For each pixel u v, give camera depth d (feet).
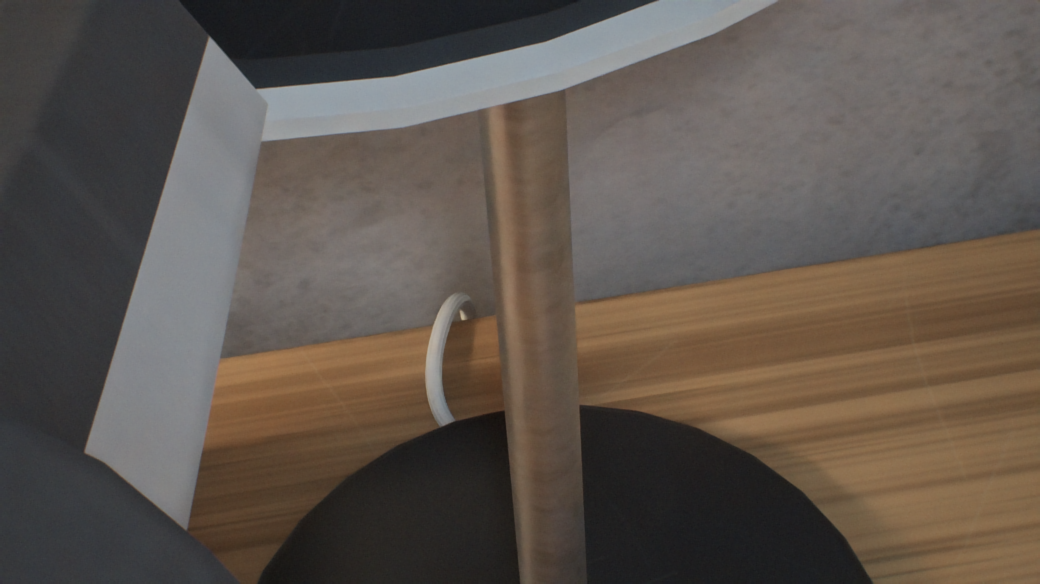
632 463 1.926
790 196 2.121
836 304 2.056
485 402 2.020
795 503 1.908
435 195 2.043
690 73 1.967
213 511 1.976
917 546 1.931
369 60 1.141
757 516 1.897
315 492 1.982
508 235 1.338
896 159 2.102
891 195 2.143
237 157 0.257
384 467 1.942
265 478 1.991
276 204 2.019
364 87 1.147
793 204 2.131
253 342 2.171
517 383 1.458
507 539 1.880
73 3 0.250
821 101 2.022
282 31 1.129
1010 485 1.957
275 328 2.159
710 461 1.929
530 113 1.251
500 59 1.164
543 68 1.162
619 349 2.042
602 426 1.952
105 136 0.224
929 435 1.984
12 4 0.247
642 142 2.029
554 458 1.524
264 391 2.035
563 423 1.495
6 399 0.166
